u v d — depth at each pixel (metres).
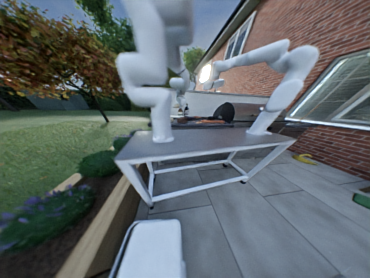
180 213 0.682
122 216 0.487
